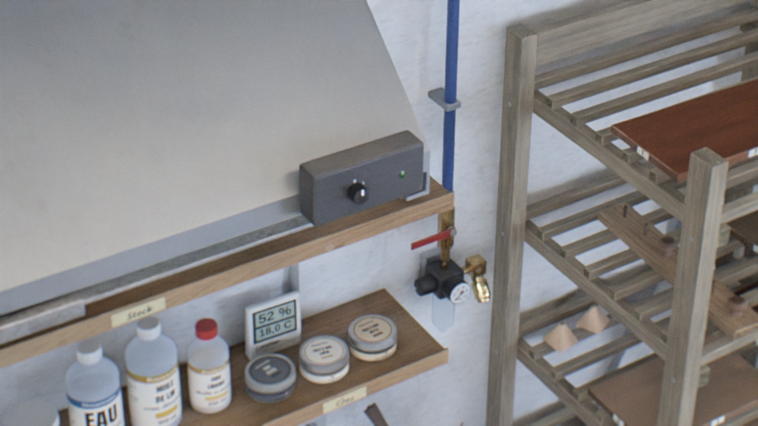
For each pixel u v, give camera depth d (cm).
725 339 222.6
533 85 236.9
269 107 162.0
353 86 167.2
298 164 160.8
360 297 243.6
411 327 237.0
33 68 153.0
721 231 206.5
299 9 168.2
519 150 241.3
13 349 184.6
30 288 144.9
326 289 238.9
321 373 223.5
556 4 241.6
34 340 185.8
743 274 238.8
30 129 150.4
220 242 159.3
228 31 163.6
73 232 148.2
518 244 250.8
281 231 161.4
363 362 229.2
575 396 249.8
